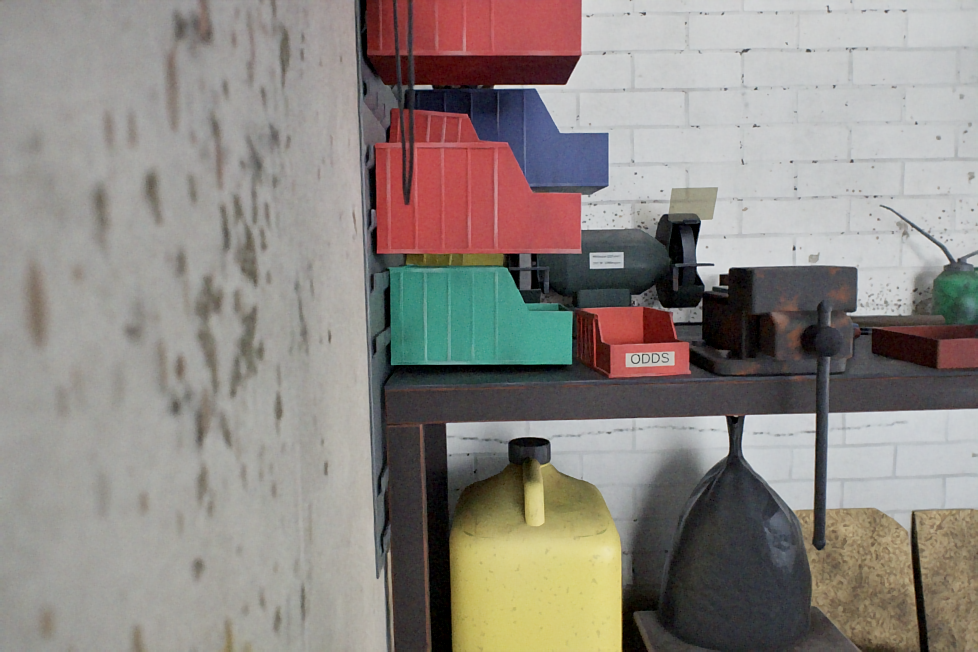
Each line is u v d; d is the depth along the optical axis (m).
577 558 1.005
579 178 1.292
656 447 1.602
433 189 0.880
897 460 1.612
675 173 1.548
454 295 0.992
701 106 1.536
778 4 1.519
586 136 1.285
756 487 1.263
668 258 1.381
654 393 0.935
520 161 1.288
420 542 0.949
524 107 1.277
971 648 1.570
